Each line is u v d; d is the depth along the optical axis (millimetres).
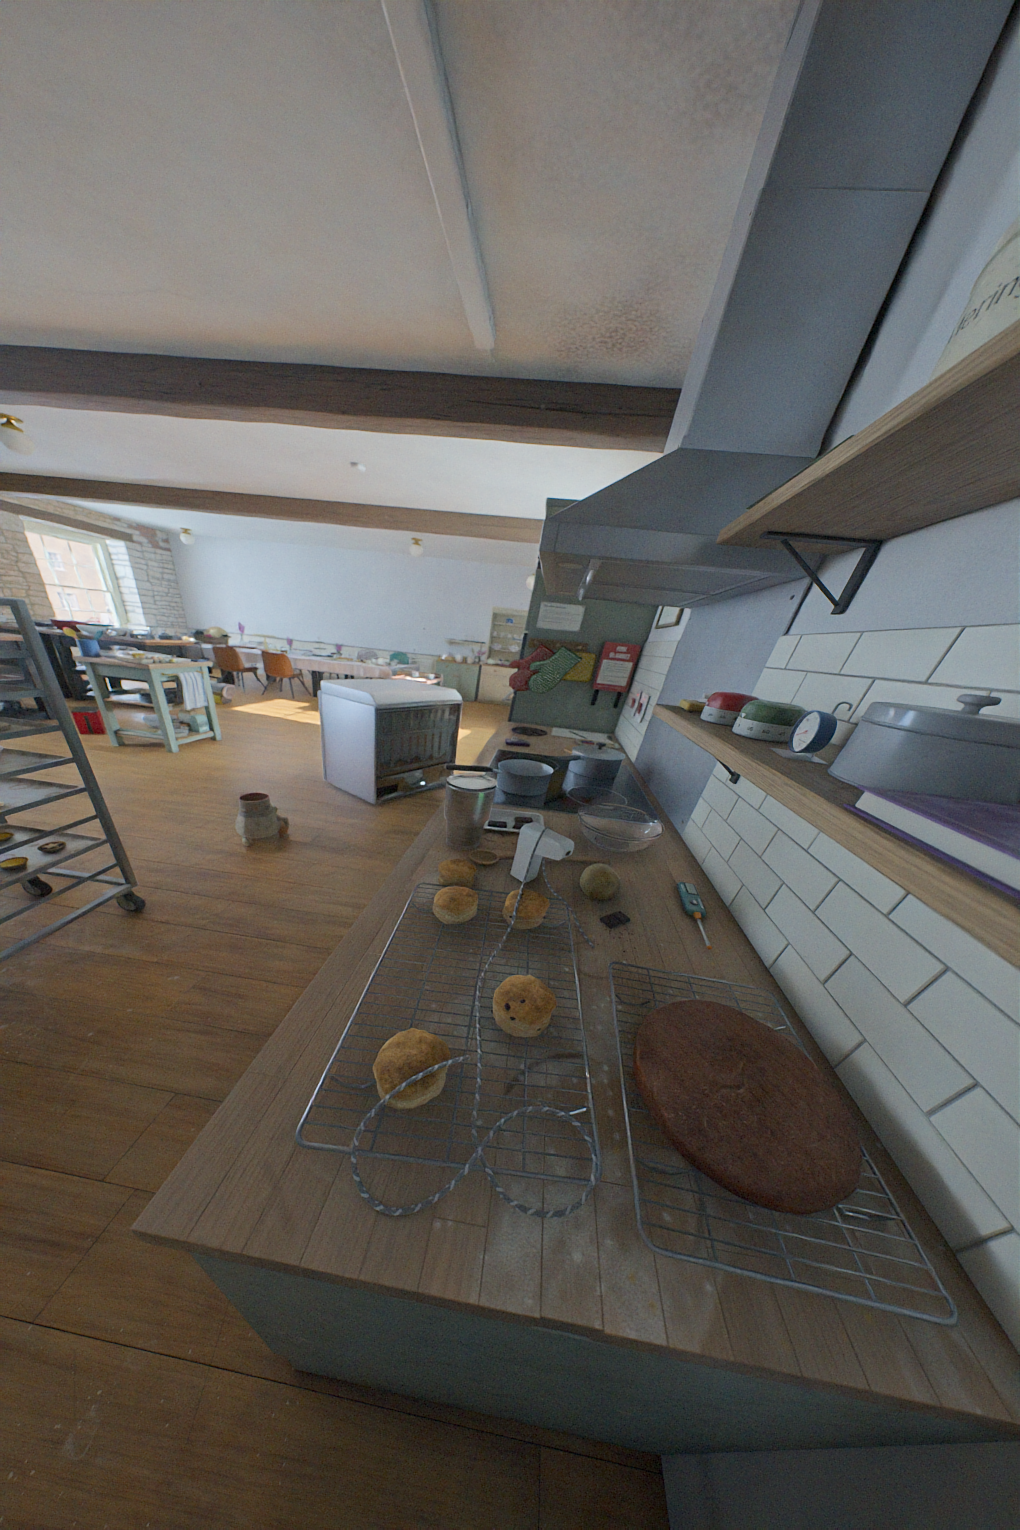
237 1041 1129
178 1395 614
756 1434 394
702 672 1129
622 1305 276
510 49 868
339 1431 600
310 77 948
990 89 572
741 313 711
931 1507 307
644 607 1885
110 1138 898
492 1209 316
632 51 852
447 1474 578
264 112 1023
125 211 1324
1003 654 379
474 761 1455
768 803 688
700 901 725
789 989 548
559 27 830
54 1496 536
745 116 934
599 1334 270
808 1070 407
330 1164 332
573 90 922
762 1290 290
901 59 577
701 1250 306
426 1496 561
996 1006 328
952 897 202
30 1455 560
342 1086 389
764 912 635
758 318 712
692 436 796
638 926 665
